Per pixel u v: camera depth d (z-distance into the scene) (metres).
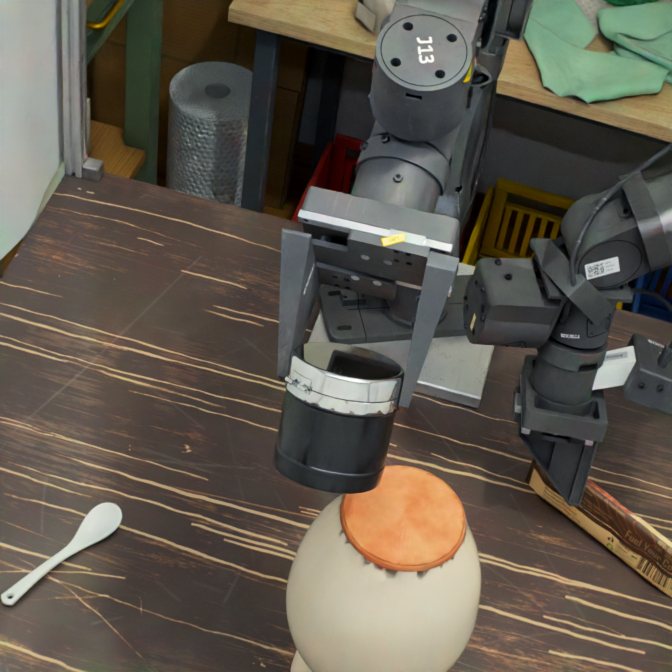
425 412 1.400
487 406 1.414
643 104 1.961
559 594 1.272
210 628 1.208
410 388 0.909
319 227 0.921
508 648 1.228
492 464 1.365
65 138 1.534
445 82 0.864
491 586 1.270
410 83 0.863
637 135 2.003
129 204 1.551
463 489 1.341
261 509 1.299
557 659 1.226
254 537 1.277
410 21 0.882
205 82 2.490
